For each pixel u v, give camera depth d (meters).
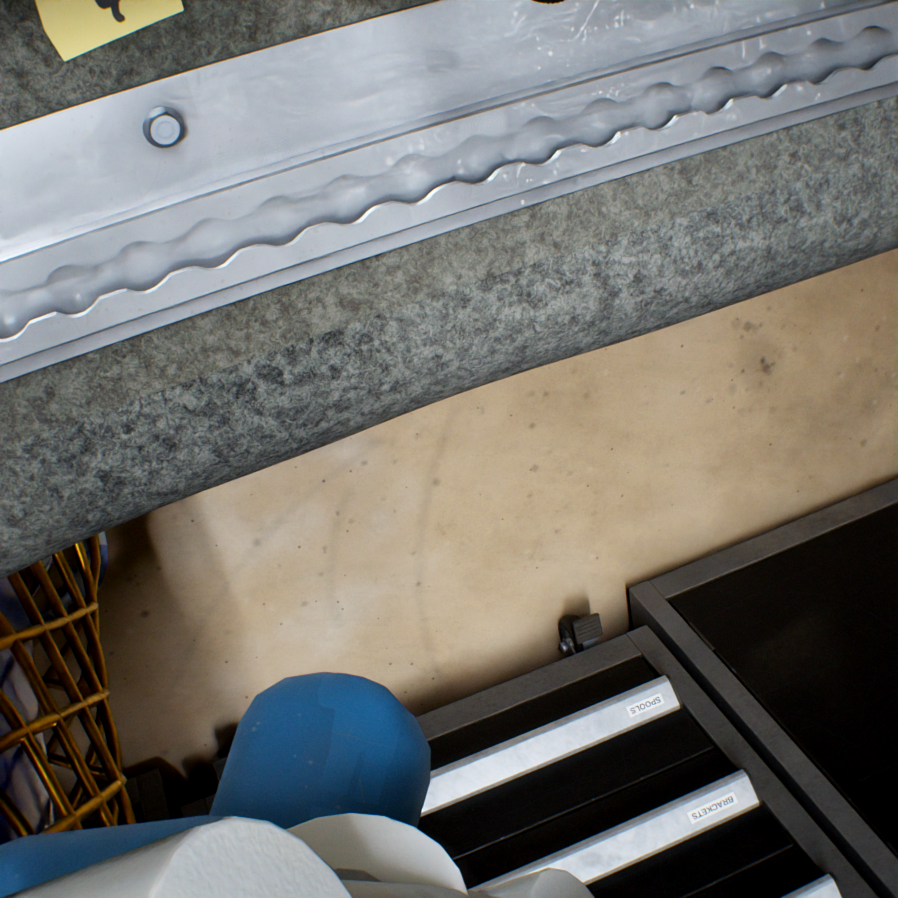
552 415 1.506
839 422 1.692
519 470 1.527
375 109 0.422
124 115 0.392
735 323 1.543
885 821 1.239
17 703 0.821
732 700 1.433
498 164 0.449
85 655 0.871
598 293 0.493
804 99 0.470
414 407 0.508
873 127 0.505
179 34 0.389
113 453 0.449
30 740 0.680
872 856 1.203
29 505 0.447
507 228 0.466
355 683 0.118
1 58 0.372
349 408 0.481
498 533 1.561
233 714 1.544
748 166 0.491
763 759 1.380
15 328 0.411
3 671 0.834
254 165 0.416
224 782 0.117
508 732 1.458
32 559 0.477
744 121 0.465
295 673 1.549
